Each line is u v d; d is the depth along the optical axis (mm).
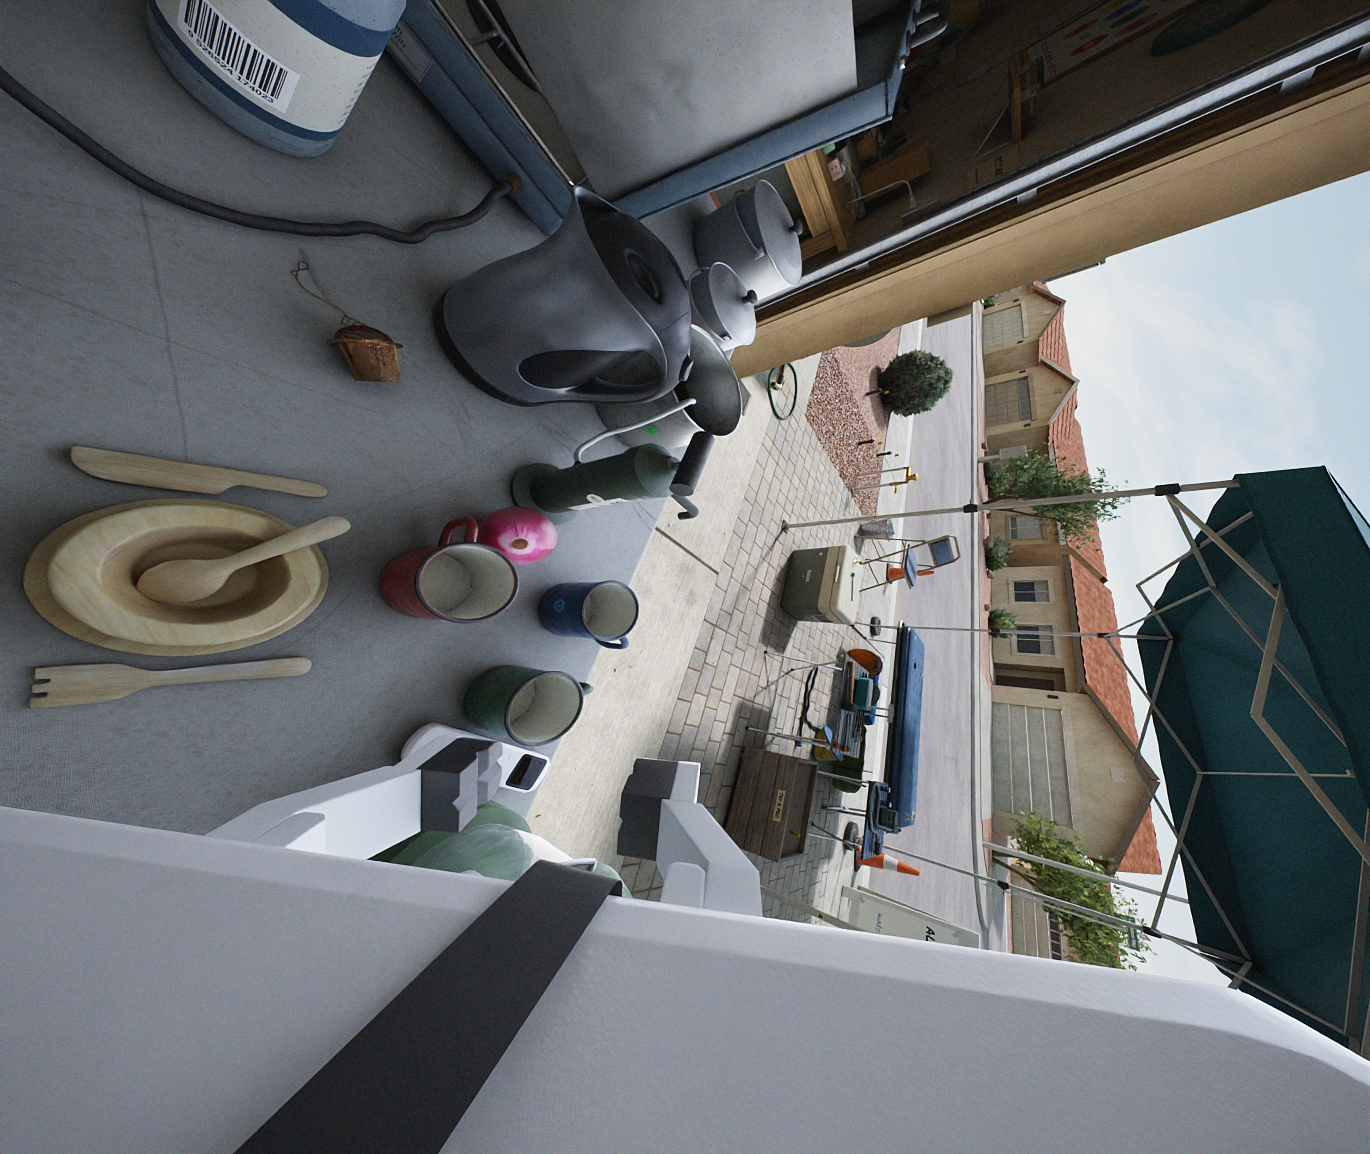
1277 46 1125
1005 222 1285
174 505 268
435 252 434
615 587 518
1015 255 1361
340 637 359
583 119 418
